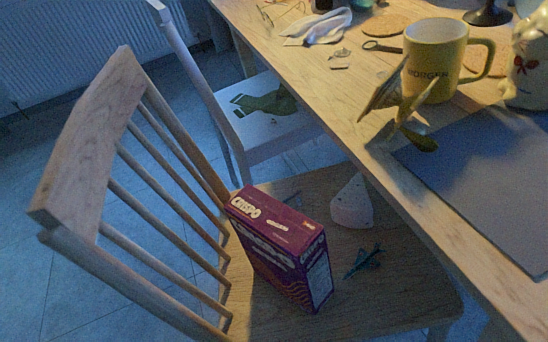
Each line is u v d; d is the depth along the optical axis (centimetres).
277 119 103.4
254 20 86.7
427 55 42.1
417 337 92.5
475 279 29.1
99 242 144.8
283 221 48.4
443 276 58.6
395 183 38.6
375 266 61.1
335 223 71.6
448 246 31.8
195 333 47.9
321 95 54.9
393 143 43.4
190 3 249.9
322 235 47.4
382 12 73.3
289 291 57.1
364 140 44.9
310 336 56.3
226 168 161.9
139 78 57.5
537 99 40.1
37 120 248.6
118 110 49.6
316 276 51.5
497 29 58.0
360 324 55.9
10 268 145.1
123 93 51.7
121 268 36.6
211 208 145.1
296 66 63.8
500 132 40.3
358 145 44.5
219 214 80.6
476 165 37.5
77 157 36.7
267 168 155.6
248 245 58.3
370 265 61.5
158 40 248.2
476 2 67.2
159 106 63.1
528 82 39.5
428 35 47.3
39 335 118.3
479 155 38.4
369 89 53.2
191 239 135.2
